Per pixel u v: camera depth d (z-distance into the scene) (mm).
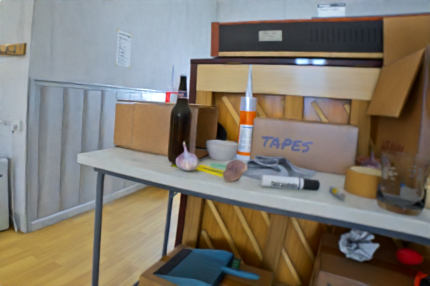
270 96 1074
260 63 1048
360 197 452
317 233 939
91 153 835
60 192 1967
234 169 576
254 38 1041
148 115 873
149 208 2308
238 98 1160
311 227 955
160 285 859
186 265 964
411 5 2711
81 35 2032
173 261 995
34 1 1667
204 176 627
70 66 1974
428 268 508
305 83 940
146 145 877
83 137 2114
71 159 2032
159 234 1835
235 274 830
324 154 656
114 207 2302
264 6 3937
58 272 1343
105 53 2260
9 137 1844
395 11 2819
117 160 760
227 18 4326
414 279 477
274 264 993
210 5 4169
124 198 2530
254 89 1067
